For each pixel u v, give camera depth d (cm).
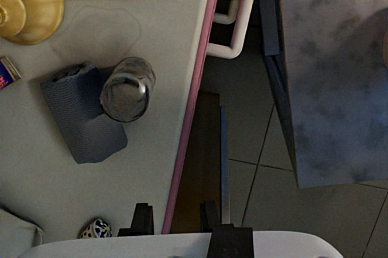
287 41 68.9
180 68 51.5
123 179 56.8
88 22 50.2
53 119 54.4
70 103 47.6
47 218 59.3
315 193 158.8
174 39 50.4
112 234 59.7
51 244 16.1
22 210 59.0
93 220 59.1
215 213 21.9
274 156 154.5
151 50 50.9
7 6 44.0
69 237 60.2
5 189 58.0
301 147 74.9
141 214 22.1
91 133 48.8
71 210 58.7
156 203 57.8
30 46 51.4
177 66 51.5
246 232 16.0
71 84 47.1
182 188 96.9
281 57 125.8
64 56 51.6
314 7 67.0
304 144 74.6
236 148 154.1
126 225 59.1
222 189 99.7
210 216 21.5
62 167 56.6
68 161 56.3
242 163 156.0
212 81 146.3
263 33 126.4
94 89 48.3
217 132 123.1
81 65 50.3
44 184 57.5
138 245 15.6
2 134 55.4
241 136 152.5
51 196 58.1
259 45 141.6
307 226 163.5
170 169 56.2
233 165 156.4
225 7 138.1
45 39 50.7
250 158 155.2
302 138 74.3
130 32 50.3
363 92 71.2
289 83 71.2
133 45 50.8
